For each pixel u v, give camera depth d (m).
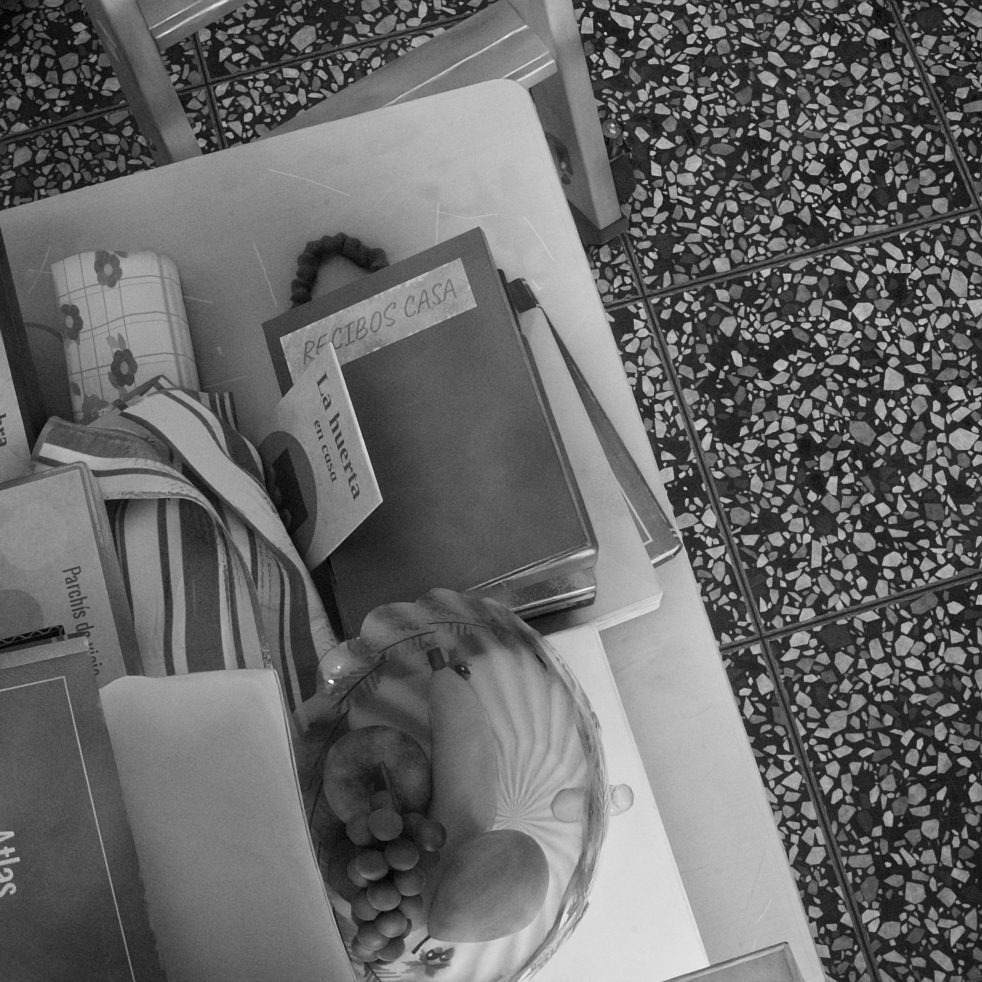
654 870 1.167
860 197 2.254
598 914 1.159
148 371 1.292
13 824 0.772
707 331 2.198
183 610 1.195
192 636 1.190
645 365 2.185
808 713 2.054
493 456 1.198
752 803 1.269
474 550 1.188
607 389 1.365
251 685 1.021
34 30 2.334
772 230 2.240
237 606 1.203
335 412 1.194
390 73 1.976
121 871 0.772
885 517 2.125
